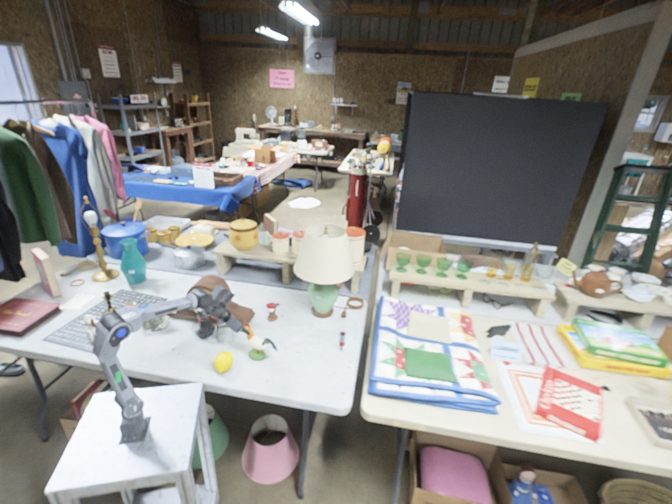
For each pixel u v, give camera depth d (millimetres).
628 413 1353
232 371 1444
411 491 1673
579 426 1237
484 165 2400
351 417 2139
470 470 1738
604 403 1391
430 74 7433
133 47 6092
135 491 1527
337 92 7895
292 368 1476
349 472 1835
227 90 8296
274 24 7680
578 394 1368
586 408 1309
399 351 1540
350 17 7386
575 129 2222
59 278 2017
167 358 1491
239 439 1971
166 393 1303
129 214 5014
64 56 4884
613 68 2917
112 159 2528
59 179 2222
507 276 2019
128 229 2234
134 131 5836
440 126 2345
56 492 991
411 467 1797
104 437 1134
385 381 1360
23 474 1743
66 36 4835
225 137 8775
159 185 3814
